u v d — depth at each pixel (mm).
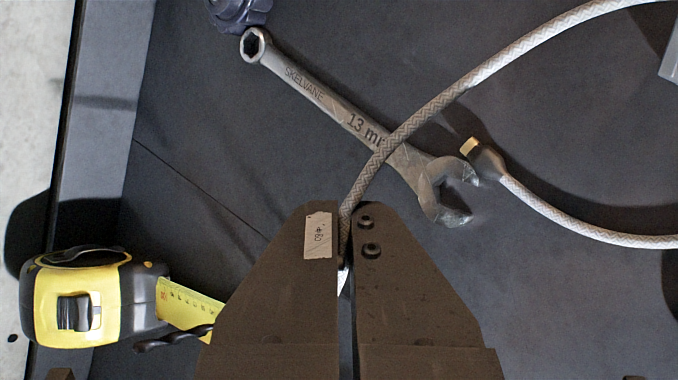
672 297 197
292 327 152
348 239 199
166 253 415
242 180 352
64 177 413
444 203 254
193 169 386
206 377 130
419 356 136
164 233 415
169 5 395
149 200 427
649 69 198
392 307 158
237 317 155
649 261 201
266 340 140
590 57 211
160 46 406
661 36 195
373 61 279
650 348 203
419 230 266
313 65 306
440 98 178
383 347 138
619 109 205
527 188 230
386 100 275
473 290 249
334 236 184
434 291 164
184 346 405
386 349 138
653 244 196
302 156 315
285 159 325
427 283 167
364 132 277
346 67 291
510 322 238
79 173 420
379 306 159
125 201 451
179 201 400
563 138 219
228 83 356
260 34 321
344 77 292
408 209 269
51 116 406
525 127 229
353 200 191
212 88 367
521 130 230
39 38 378
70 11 385
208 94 370
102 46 391
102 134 420
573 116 216
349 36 288
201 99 376
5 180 403
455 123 250
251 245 349
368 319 154
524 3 227
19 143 399
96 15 380
